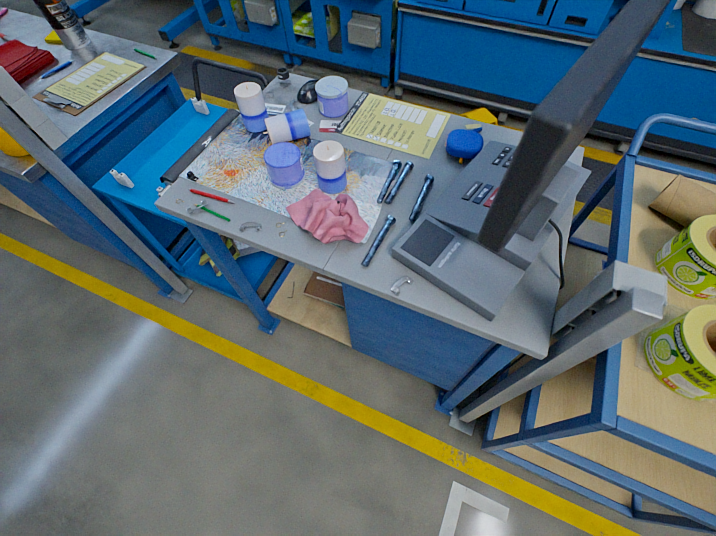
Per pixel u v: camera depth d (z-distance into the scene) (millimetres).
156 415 1539
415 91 2706
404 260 789
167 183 1131
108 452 1468
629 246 814
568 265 1226
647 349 678
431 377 1294
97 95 1246
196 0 2739
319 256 827
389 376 1607
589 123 620
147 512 1359
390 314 973
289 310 1595
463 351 969
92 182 1325
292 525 1330
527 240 751
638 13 515
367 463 1430
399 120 1073
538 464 1246
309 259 823
